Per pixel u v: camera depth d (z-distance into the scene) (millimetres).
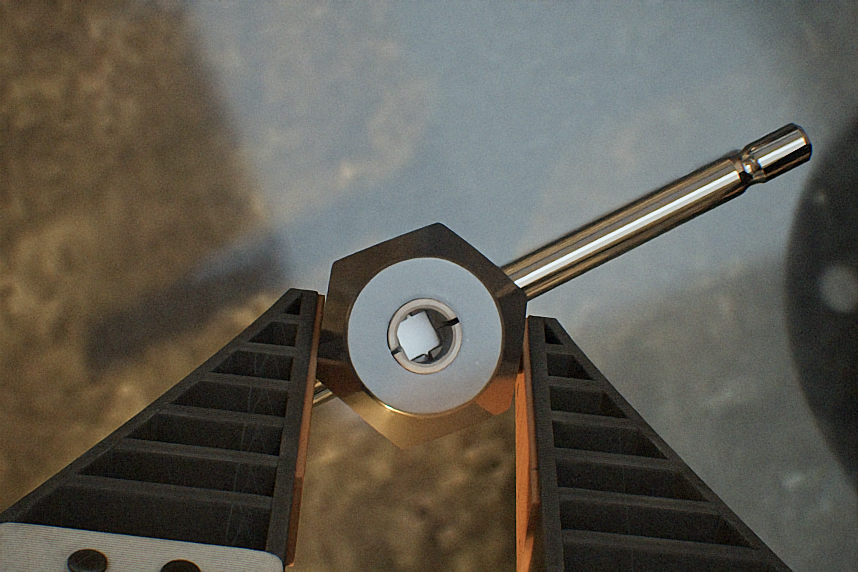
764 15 329
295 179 326
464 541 326
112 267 324
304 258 326
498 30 327
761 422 328
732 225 328
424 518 326
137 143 325
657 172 328
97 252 324
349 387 269
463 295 266
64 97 325
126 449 248
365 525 325
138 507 241
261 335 280
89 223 324
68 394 324
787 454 328
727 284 328
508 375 271
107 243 325
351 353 266
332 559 325
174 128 325
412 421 268
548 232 327
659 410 328
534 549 250
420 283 266
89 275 324
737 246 328
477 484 326
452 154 327
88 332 324
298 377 269
